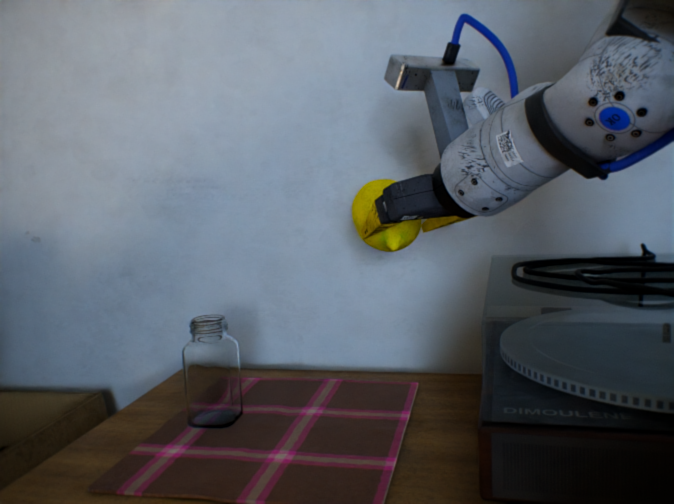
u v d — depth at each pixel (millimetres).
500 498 458
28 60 949
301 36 849
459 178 510
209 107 893
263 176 888
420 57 576
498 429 453
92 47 922
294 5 845
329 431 646
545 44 780
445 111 559
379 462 572
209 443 632
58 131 954
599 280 535
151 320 961
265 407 720
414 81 566
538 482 448
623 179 781
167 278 945
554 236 809
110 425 703
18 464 758
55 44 935
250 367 934
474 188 503
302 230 886
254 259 909
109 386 995
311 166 870
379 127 842
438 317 858
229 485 542
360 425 658
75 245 974
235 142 891
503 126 462
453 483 535
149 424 700
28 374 1028
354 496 515
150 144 922
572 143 415
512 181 479
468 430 641
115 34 911
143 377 978
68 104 944
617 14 365
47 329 1007
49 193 972
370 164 851
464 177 505
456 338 857
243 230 907
